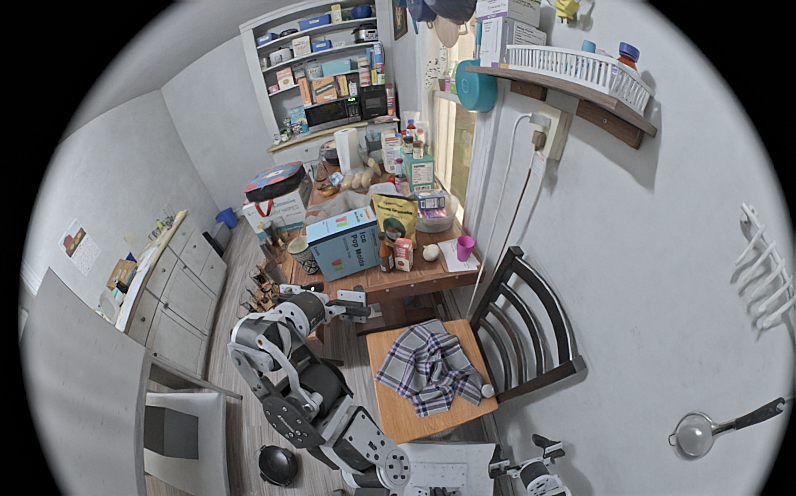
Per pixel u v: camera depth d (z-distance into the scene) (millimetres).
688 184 96
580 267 386
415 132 777
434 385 741
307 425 182
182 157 1290
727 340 76
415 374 744
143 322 748
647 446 210
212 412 1011
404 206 650
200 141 1343
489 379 748
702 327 124
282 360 182
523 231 566
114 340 351
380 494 214
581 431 421
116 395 306
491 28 170
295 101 1509
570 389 472
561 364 430
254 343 188
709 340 110
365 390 1334
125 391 364
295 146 1616
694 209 102
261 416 1232
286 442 1155
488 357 1043
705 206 81
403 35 741
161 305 935
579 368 373
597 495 315
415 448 756
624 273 273
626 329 286
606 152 218
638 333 258
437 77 739
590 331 388
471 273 747
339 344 1495
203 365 1378
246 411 1242
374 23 862
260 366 180
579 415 434
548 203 428
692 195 96
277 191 1112
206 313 1464
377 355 809
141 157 661
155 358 604
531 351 654
